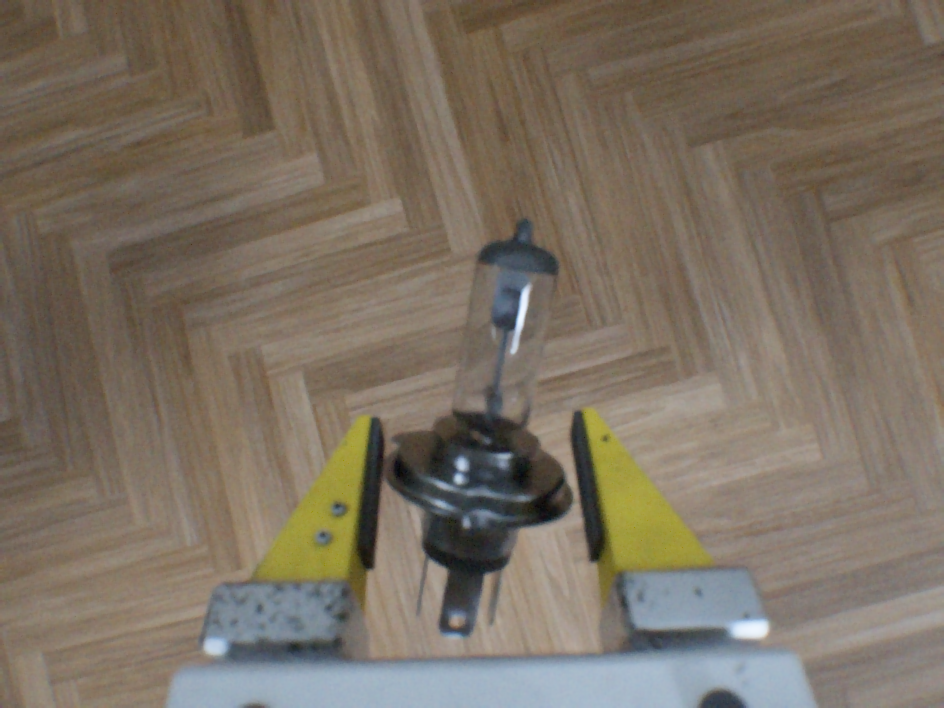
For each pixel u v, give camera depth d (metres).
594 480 0.125
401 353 0.395
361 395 0.396
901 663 0.360
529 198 0.392
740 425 0.374
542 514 0.126
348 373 0.398
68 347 0.416
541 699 0.081
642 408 0.380
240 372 0.404
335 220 0.403
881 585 0.363
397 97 0.402
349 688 0.083
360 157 0.403
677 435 0.378
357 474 0.125
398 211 0.399
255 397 0.403
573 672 0.083
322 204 0.404
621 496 0.119
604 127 0.389
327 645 0.097
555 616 0.380
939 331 0.366
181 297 0.410
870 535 0.365
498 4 0.398
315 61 0.408
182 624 0.401
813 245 0.375
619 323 0.383
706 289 0.379
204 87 0.415
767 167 0.379
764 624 0.097
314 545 0.113
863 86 0.375
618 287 0.384
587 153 0.389
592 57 0.391
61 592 0.410
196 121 0.414
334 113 0.405
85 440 0.412
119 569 0.407
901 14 0.375
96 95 0.422
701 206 0.382
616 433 0.381
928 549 0.362
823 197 0.375
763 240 0.378
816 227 0.375
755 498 0.372
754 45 0.383
